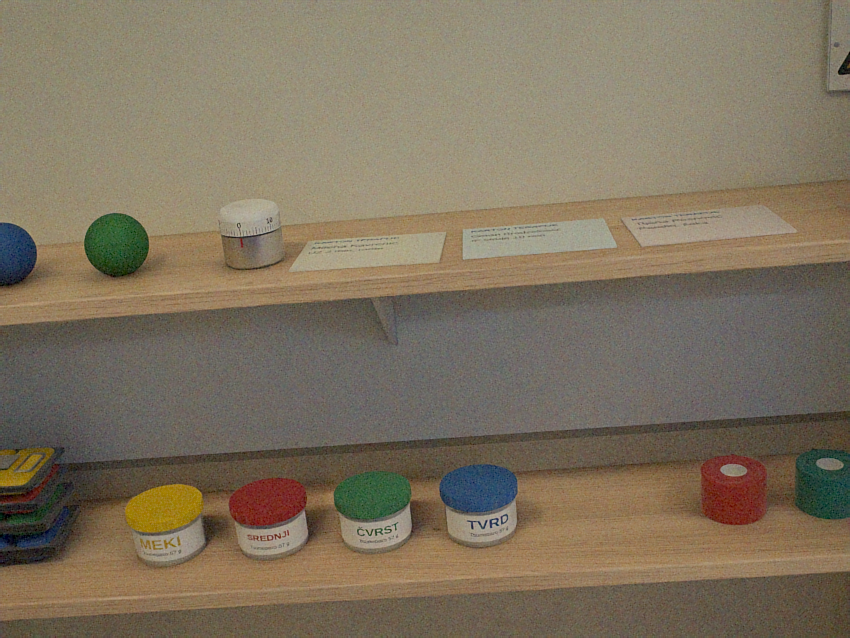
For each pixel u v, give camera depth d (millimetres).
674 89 1177
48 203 1247
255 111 1202
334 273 1043
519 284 1020
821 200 1130
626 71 1173
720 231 1049
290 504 1193
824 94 1174
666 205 1169
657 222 1100
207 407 1330
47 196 1244
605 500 1256
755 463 1205
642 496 1257
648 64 1169
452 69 1178
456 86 1185
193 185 1234
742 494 1166
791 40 1155
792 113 1182
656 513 1219
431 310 1276
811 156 1197
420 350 1294
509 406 1315
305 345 1297
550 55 1170
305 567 1180
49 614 1168
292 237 1187
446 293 1268
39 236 1261
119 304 1041
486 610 1418
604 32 1159
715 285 1253
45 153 1227
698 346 1280
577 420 1319
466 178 1220
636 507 1235
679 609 1407
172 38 1177
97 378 1322
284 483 1241
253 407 1328
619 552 1151
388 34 1168
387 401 1319
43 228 1258
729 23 1151
